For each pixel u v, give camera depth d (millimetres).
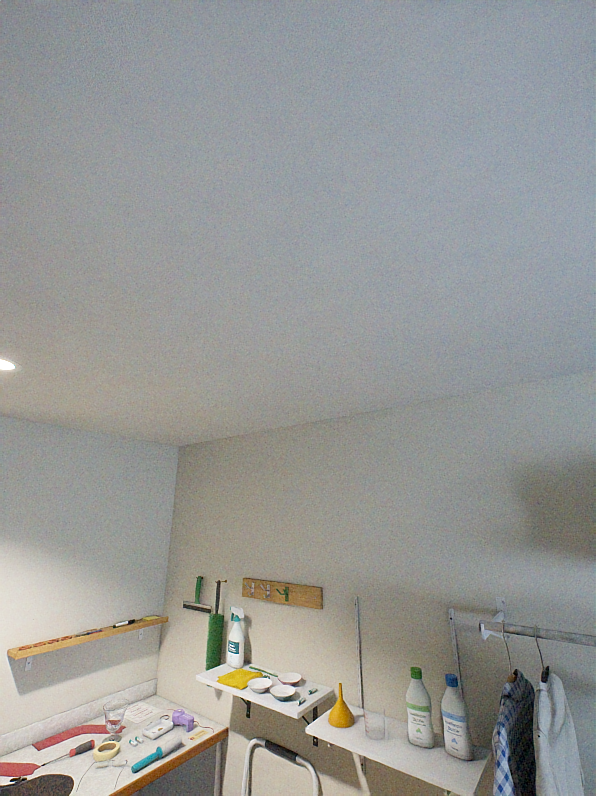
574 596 1203
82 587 2024
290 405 1721
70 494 2061
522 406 1426
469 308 927
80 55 418
